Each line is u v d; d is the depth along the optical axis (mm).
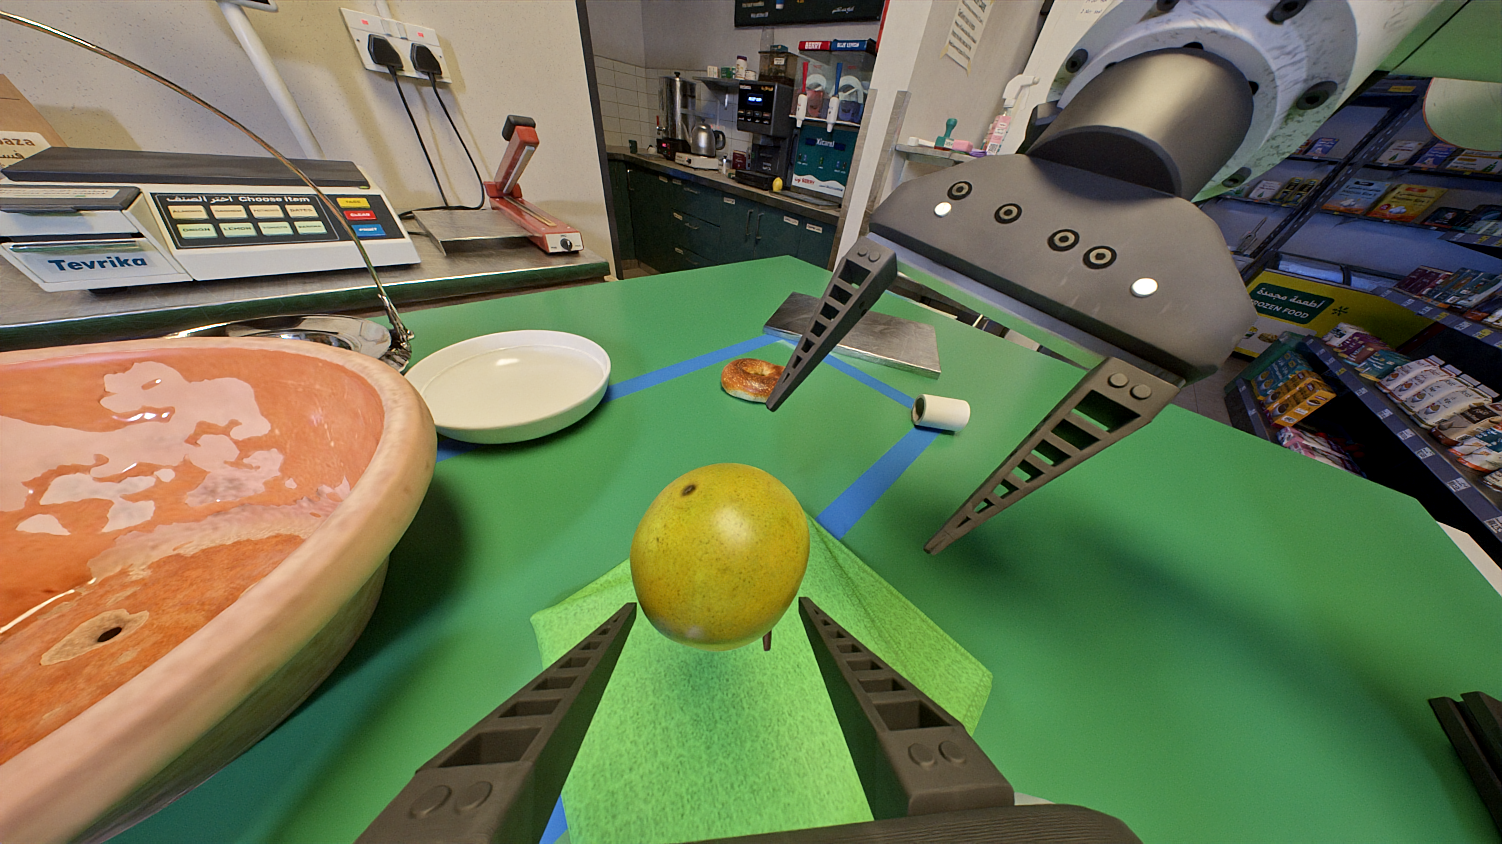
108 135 607
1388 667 302
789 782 190
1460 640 332
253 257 484
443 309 562
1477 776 244
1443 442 1334
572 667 93
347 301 531
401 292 567
